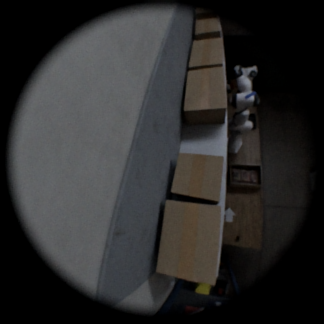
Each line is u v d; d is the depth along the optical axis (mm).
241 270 1735
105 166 263
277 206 1887
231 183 1360
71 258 192
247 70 1181
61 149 180
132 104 335
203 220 439
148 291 480
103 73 239
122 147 309
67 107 183
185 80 803
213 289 1356
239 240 1242
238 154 1546
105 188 265
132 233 340
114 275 273
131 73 320
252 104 999
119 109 291
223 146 670
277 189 1969
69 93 183
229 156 1571
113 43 252
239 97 1012
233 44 1941
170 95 559
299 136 2107
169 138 576
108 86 255
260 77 2359
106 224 270
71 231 196
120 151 303
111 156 277
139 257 379
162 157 511
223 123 715
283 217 1804
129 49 303
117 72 274
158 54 452
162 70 466
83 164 216
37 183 151
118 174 300
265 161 2174
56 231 173
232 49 2023
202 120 722
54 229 170
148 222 426
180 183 539
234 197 1401
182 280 1019
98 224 250
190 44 924
